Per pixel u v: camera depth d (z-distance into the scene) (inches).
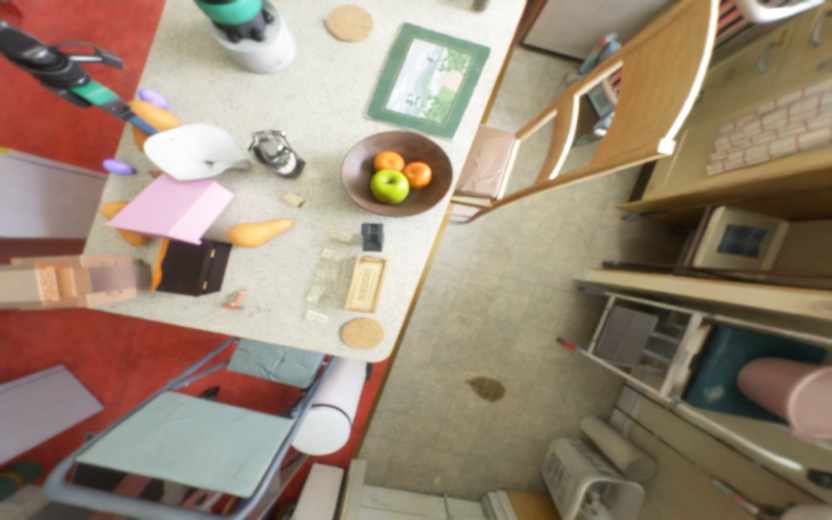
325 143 15.75
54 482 14.03
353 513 37.54
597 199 46.33
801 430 21.68
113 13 41.39
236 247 15.88
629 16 35.11
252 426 19.42
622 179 46.31
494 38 15.82
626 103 15.36
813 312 20.04
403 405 46.98
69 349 44.04
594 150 45.80
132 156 15.33
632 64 15.34
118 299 13.68
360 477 43.49
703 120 36.21
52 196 24.16
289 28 15.29
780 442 29.84
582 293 47.20
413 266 16.40
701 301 34.98
